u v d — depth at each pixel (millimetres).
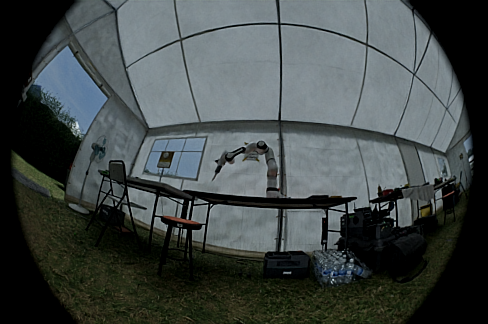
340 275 559
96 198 1341
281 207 1554
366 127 1886
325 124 2003
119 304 153
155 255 892
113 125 1708
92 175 1301
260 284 718
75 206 757
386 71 987
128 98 1962
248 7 990
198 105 2242
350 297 313
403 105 1190
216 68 1737
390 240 471
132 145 2259
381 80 1150
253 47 1455
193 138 2313
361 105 1626
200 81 1907
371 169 1561
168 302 342
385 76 1059
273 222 1555
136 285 359
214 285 658
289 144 1979
